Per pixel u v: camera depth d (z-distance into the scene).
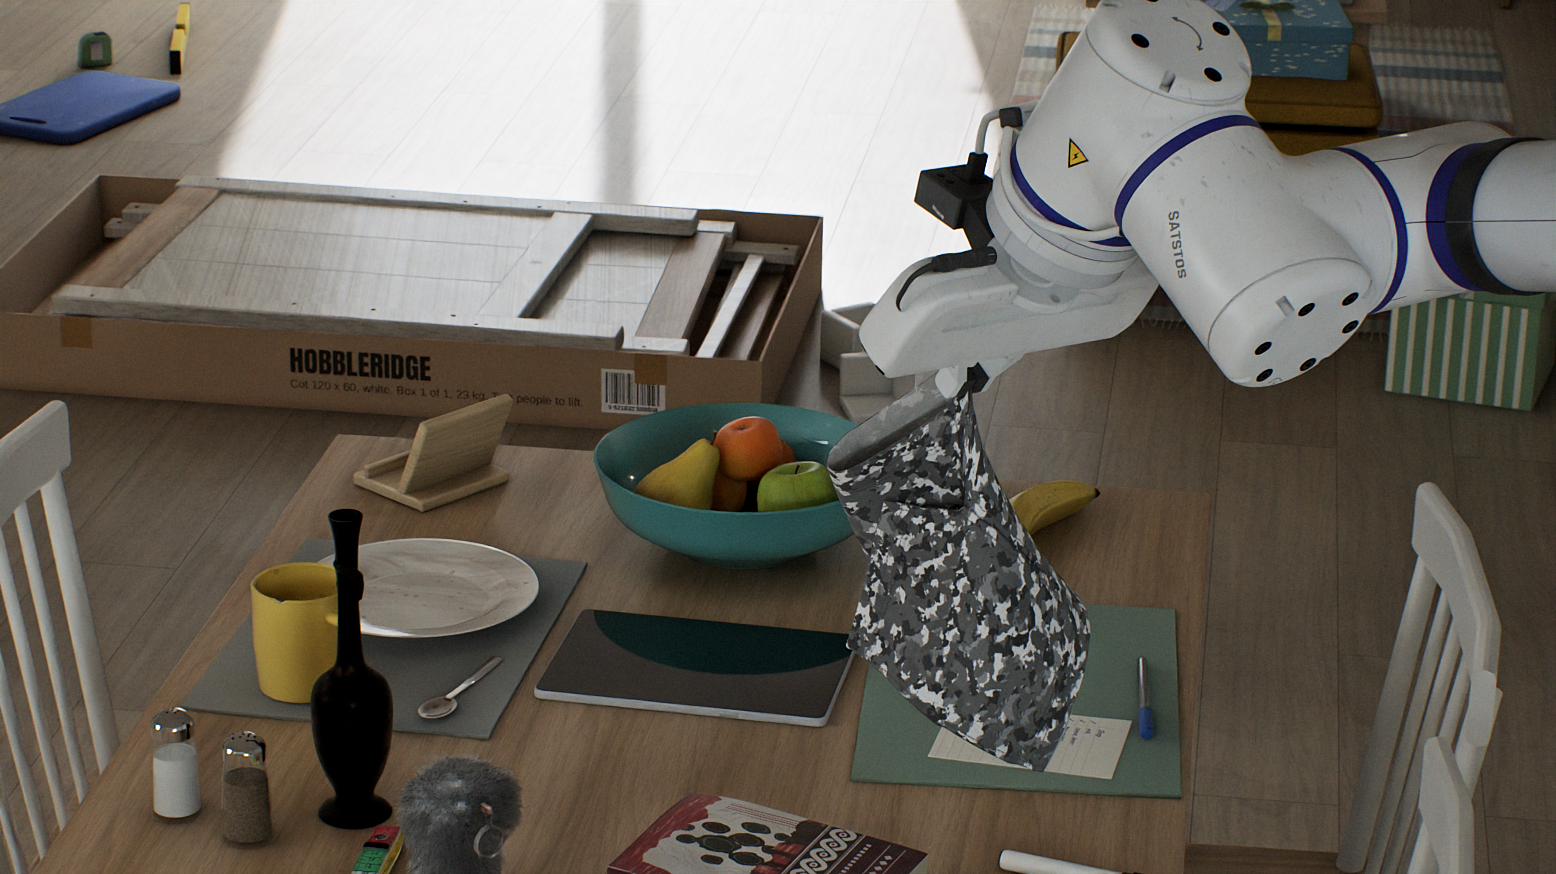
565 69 7.469
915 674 2.302
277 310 5.618
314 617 2.895
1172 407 5.693
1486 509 5.319
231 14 7.850
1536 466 5.483
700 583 3.177
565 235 5.991
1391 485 5.402
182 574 5.025
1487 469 5.468
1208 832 4.352
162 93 7.170
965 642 2.281
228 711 2.915
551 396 5.559
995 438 5.556
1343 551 5.164
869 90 7.356
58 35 7.674
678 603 3.136
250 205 6.142
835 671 2.992
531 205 6.133
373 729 2.706
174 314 5.644
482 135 7.019
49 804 4.372
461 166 6.828
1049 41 7.718
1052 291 2.180
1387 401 5.733
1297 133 5.953
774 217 6.170
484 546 3.191
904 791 2.809
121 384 5.658
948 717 2.288
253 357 5.607
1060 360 5.885
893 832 2.745
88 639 3.397
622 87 7.349
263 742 2.689
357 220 6.073
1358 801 3.290
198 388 5.641
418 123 7.090
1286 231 1.984
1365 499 5.348
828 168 6.850
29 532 3.300
